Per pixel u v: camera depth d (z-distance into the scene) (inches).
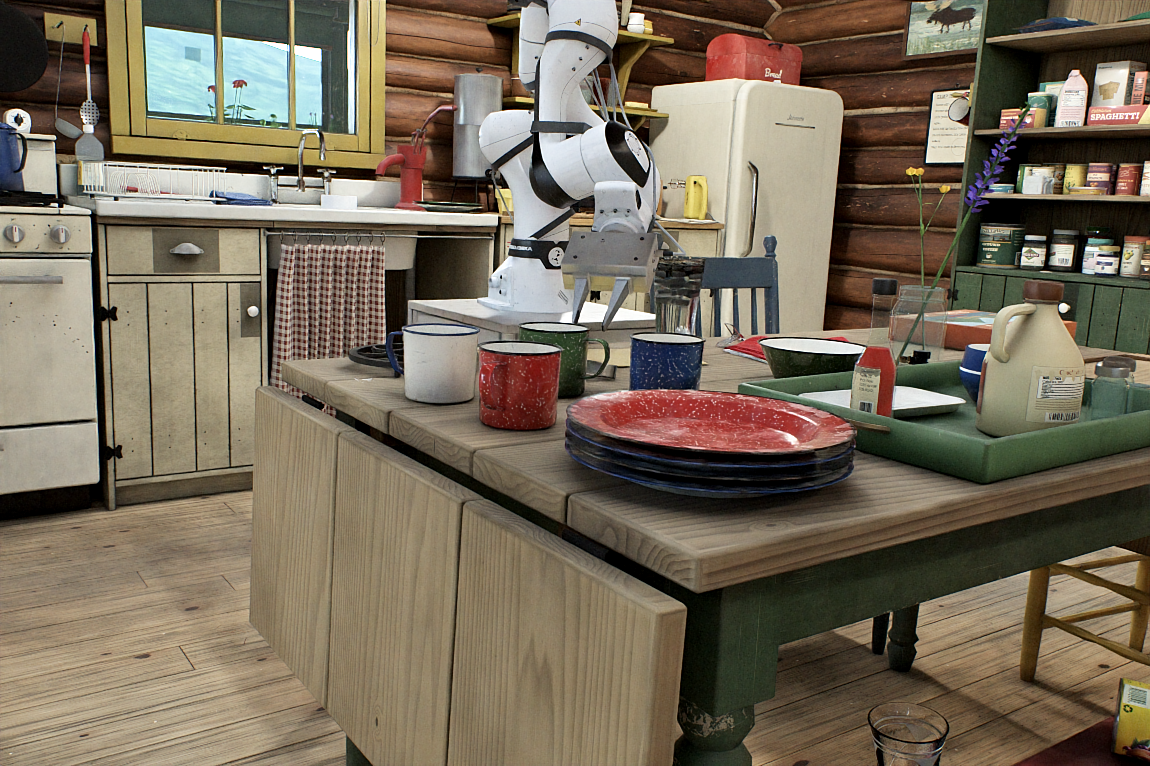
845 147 186.95
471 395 46.05
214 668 82.04
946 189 61.67
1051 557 43.02
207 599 95.39
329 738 72.42
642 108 173.61
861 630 95.16
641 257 57.86
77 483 115.00
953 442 36.61
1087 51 146.69
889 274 180.66
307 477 47.94
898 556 36.79
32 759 68.53
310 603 48.12
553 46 63.42
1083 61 147.24
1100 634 97.31
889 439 38.79
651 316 78.85
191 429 123.04
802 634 34.42
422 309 80.20
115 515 117.82
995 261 147.19
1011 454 36.58
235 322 123.79
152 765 68.31
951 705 81.62
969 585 39.80
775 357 53.03
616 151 60.24
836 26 184.71
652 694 27.31
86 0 131.12
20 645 84.75
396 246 136.54
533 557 31.84
